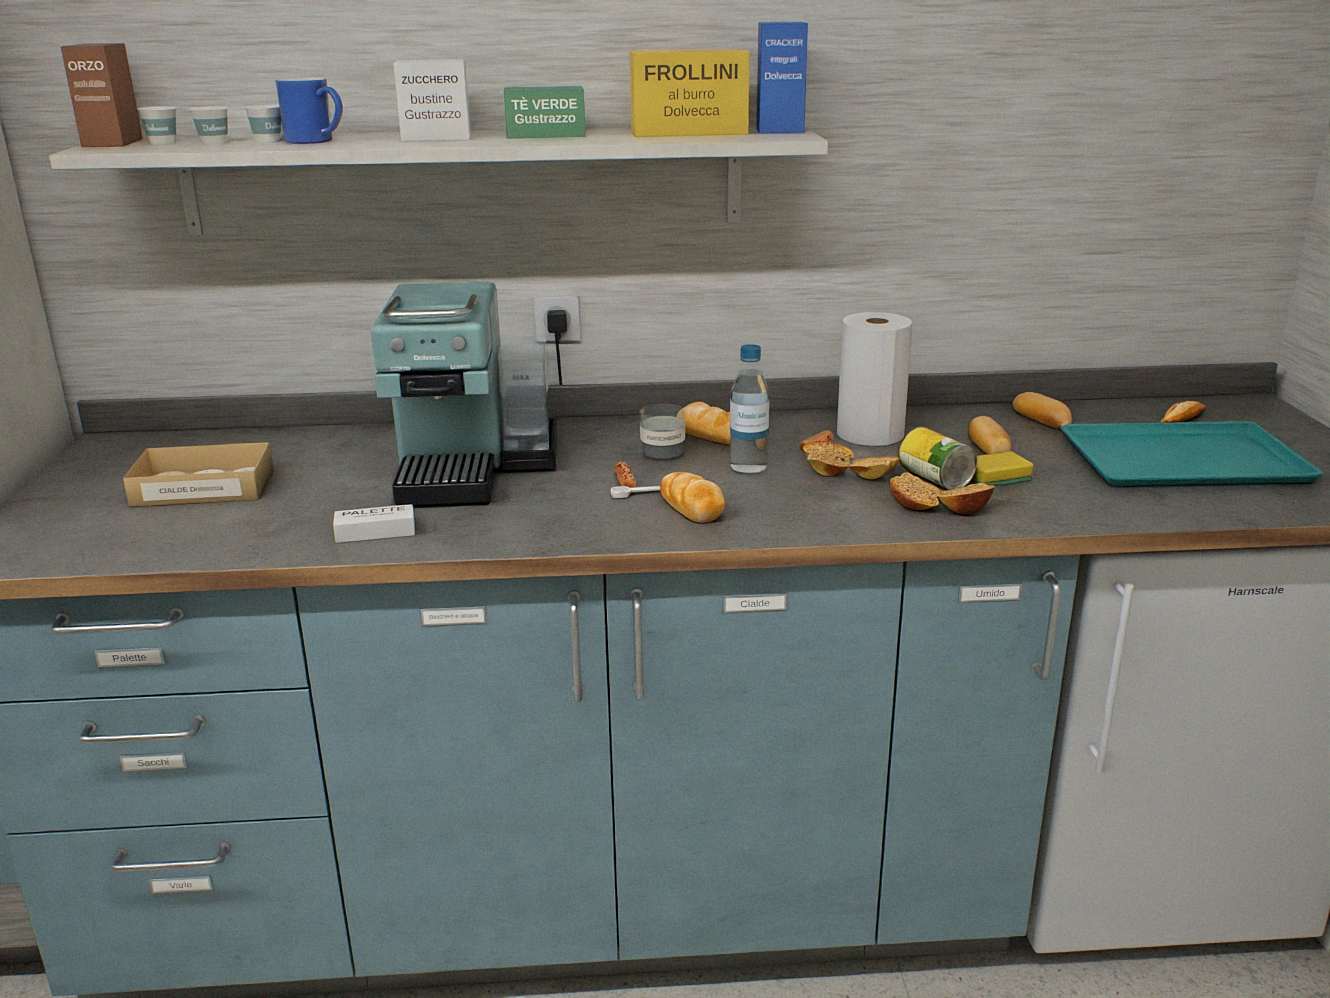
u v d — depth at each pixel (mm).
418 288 1953
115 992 2065
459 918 1965
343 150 1817
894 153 2113
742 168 2105
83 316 2128
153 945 1942
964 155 2123
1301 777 1989
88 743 1779
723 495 1874
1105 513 1796
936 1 2016
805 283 2197
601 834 1916
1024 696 1866
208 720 1778
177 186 2050
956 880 2008
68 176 2031
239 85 1992
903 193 2143
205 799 1835
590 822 1905
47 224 2060
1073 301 2248
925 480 1922
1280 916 2113
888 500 1850
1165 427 2098
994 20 2035
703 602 1757
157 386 2189
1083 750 1935
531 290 2166
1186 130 2134
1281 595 1841
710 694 1823
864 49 2039
